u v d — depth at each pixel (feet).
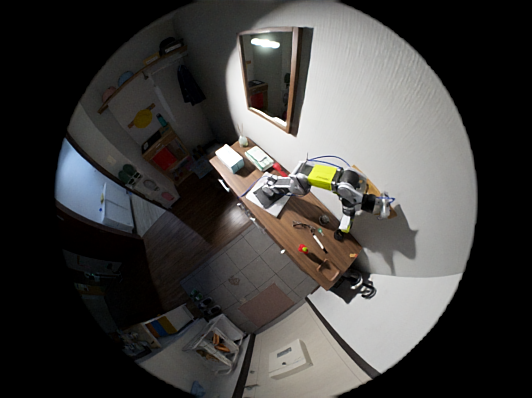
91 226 1.563
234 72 1.606
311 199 2.570
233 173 2.820
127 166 2.343
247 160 2.960
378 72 0.380
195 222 5.280
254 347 2.479
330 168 1.199
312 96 1.130
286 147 2.320
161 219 5.347
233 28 0.633
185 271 4.466
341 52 0.457
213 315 3.737
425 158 0.476
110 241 2.771
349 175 1.011
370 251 2.007
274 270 4.524
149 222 5.287
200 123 5.341
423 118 0.302
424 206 0.656
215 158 3.031
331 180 1.117
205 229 5.164
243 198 2.622
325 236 2.290
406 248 1.081
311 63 0.767
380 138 0.841
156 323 2.075
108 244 2.674
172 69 2.212
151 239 4.949
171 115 3.214
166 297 3.860
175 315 2.830
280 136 2.215
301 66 0.872
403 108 0.433
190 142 5.766
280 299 4.036
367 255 2.173
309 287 4.187
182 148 5.068
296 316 3.359
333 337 1.348
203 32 0.771
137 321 2.561
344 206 1.288
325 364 0.730
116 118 1.805
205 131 5.939
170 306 3.683
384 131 0.755
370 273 2.389
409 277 1.074
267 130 2.389
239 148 3.111
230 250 4.843
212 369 1.038
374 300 1.496
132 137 3.031
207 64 1.790
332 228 2.338
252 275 4.470
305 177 1.308
